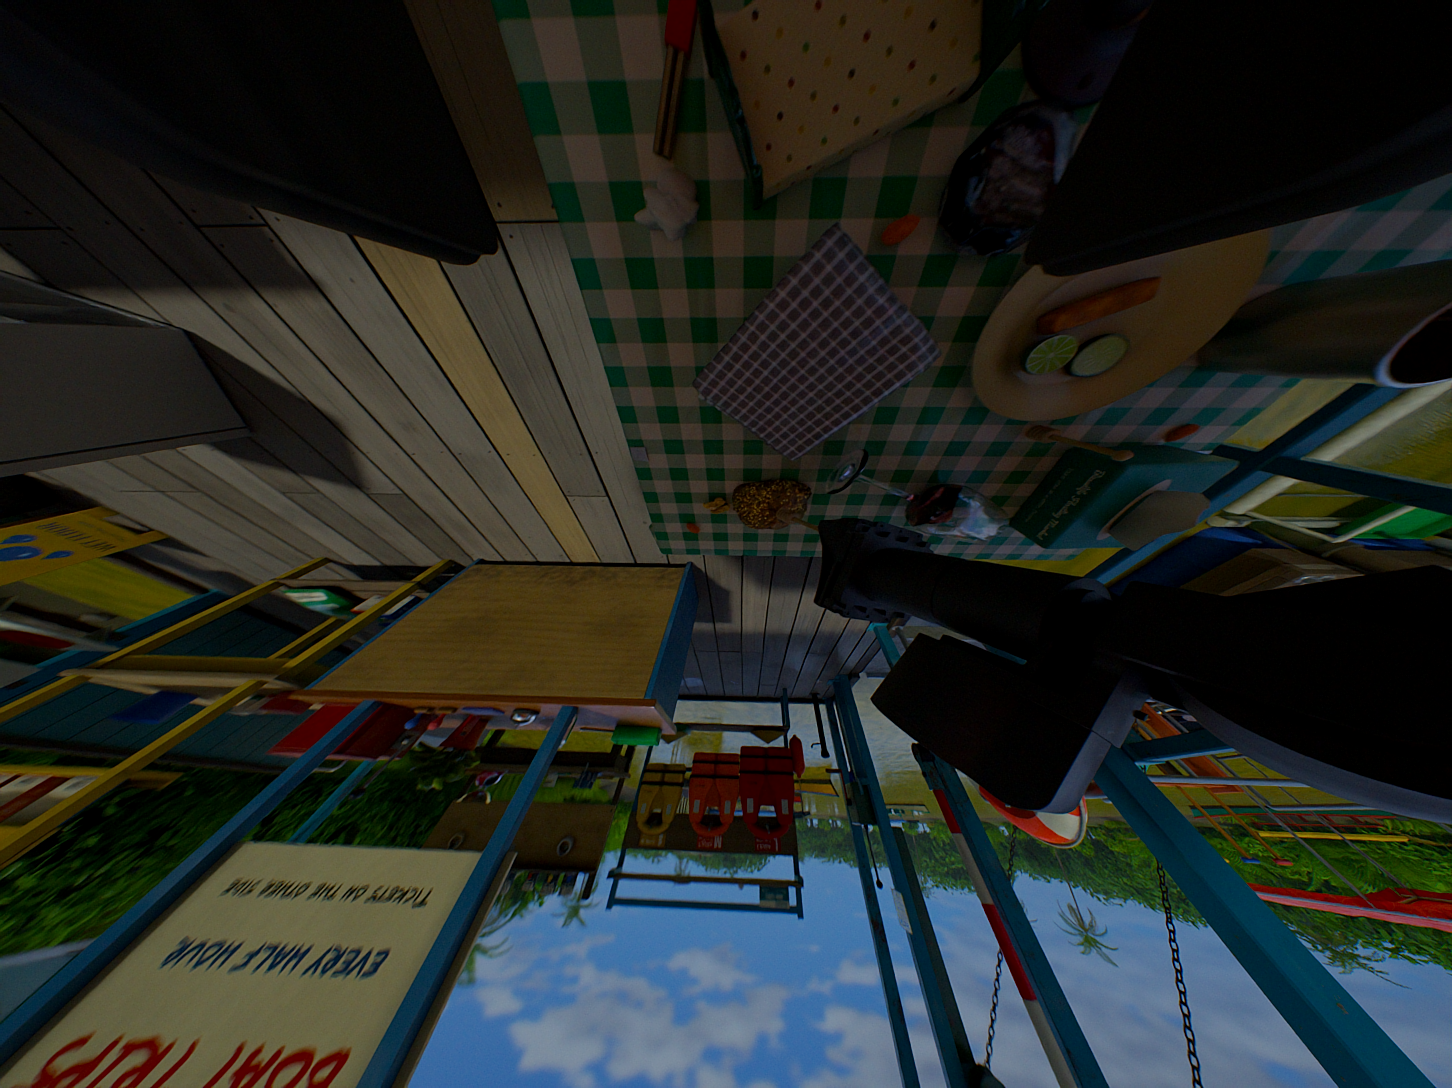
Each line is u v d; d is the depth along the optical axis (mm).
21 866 3782
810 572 1672
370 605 1537
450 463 1208
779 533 489
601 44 182
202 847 691
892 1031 1728
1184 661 87
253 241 743
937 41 166
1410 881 19734
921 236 237
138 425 890
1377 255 238
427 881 667
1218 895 563
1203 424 339
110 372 809
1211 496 642
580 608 1329
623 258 252
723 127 203
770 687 3155
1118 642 98
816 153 195
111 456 875
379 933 607
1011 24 150
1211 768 2587
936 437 360
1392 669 68
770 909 2072
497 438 1120
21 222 731
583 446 1134
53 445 788
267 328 879
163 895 630
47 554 1348
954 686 126
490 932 25342
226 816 5924
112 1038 514
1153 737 1588
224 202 696
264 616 2223
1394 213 222
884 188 220
